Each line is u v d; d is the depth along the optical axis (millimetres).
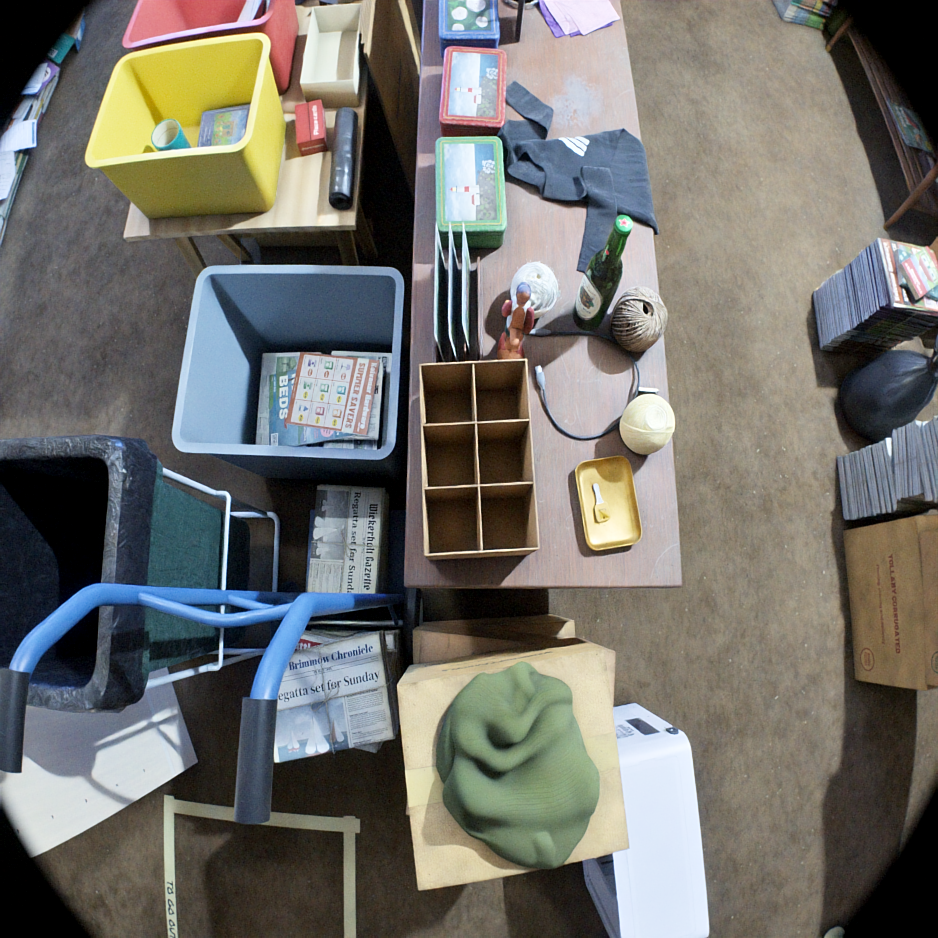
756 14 2018
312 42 1185
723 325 1695
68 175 1792
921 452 1226
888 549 1355
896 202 1835
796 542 1554
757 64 1948
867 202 1825
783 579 1531
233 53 1005
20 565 852
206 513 1122
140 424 1595
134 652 763
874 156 1879
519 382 777
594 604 1510
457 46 911
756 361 1671
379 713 1023
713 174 1818
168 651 933
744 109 1890
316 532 1337
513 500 774
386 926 1325
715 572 1533
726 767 1421
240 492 1558
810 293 1730
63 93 1888
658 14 1984
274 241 1698
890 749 1424
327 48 1227
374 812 1388
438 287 750
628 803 1053
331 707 1023
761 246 1761
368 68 1221
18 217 1757
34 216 1756
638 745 1097
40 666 824
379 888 1347
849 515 1540
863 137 1897
